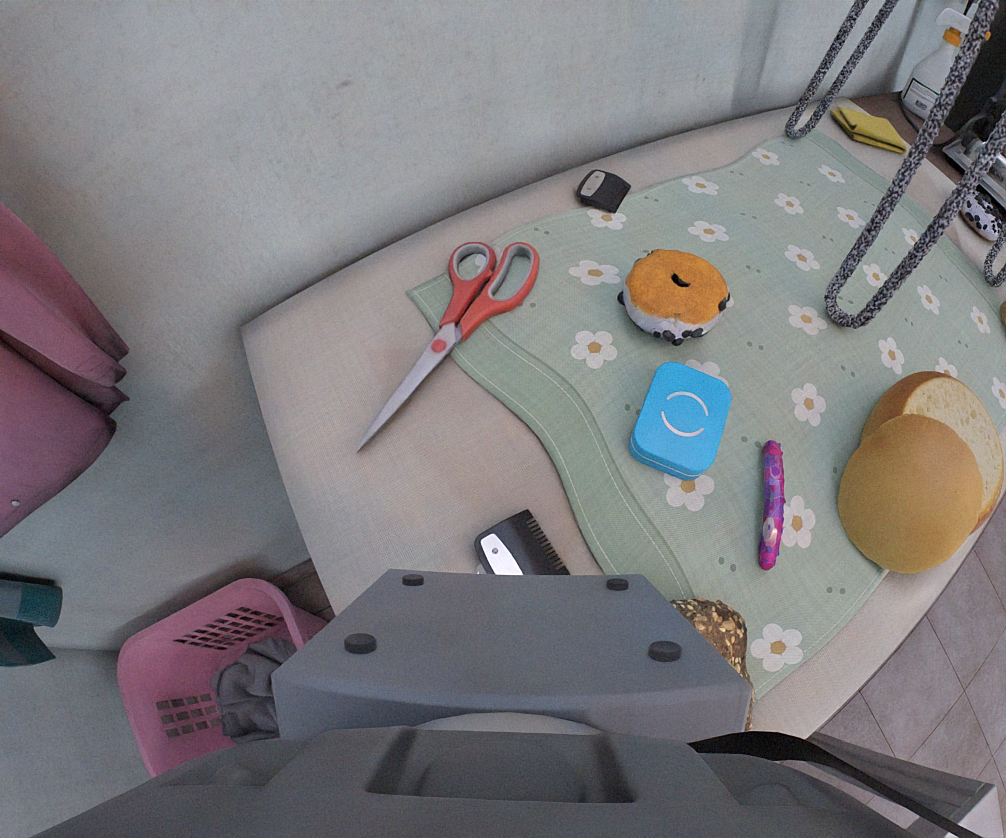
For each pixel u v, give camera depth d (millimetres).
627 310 320
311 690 60
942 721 704
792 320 331
